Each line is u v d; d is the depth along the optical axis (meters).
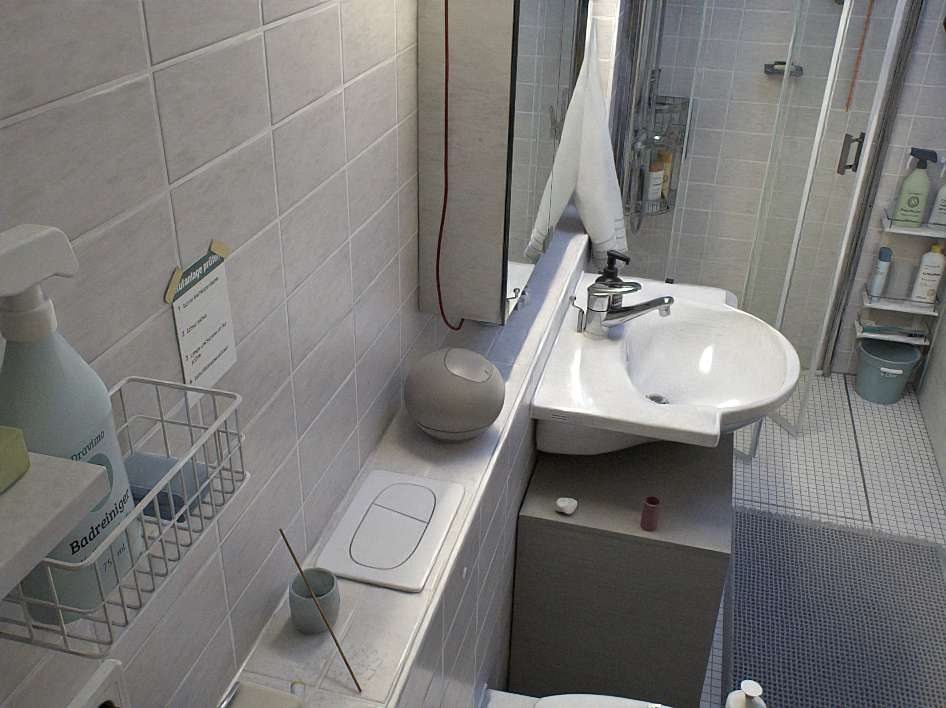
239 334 0.959
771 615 2.435
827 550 2.659
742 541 2.682
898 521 2.798
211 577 0.979
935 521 2.802
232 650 1.059
